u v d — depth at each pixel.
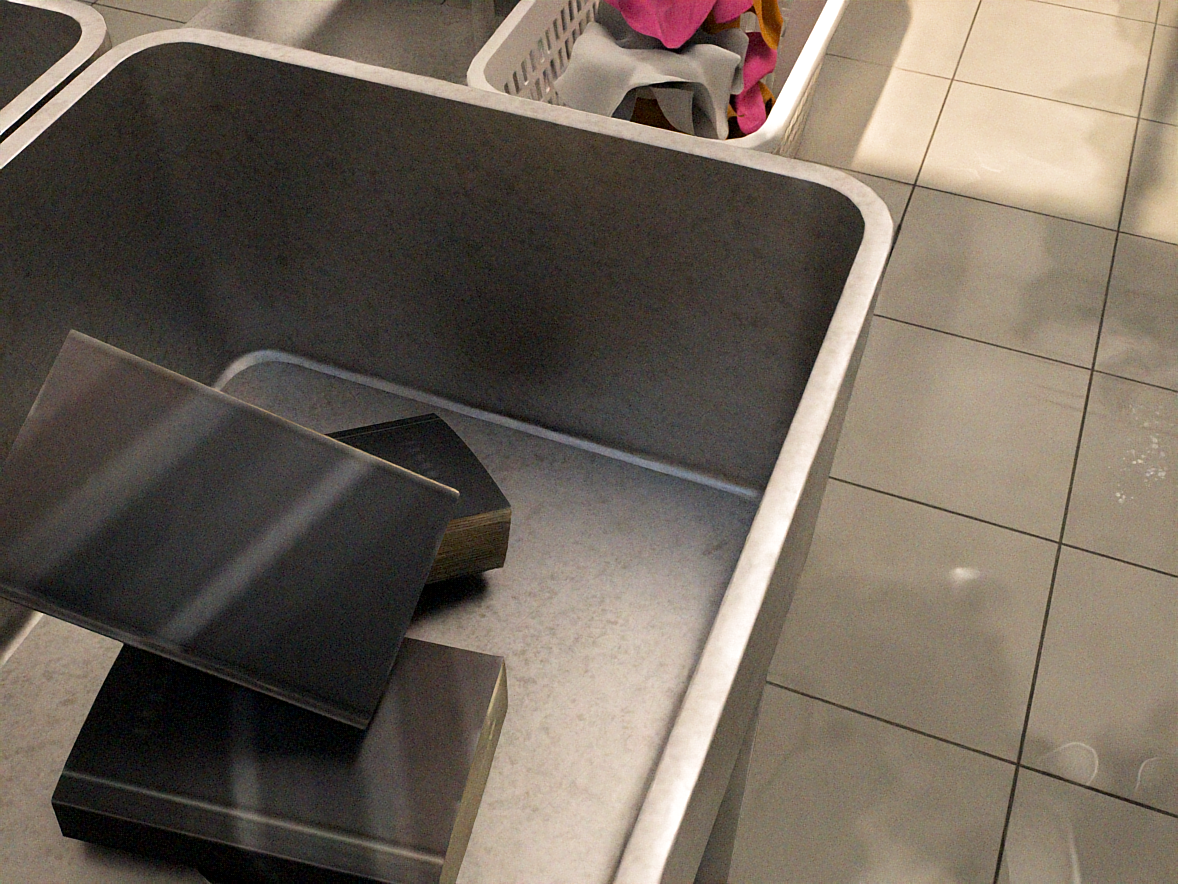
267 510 0.526
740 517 0.681
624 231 0.599
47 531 0.498
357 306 0.711
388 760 0.547
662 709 0.607
